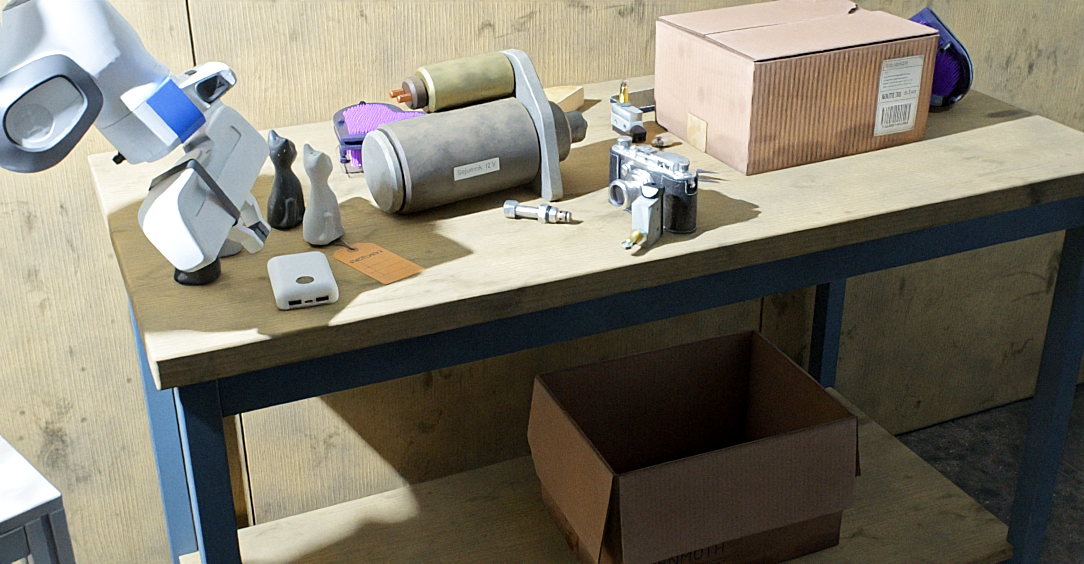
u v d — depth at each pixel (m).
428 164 1.441
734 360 2.106
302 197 1.464
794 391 2.000
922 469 2.136
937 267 2.465
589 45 1.951
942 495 2.068
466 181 1.474
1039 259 2.578
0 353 1.762
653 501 1.748
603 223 1.468
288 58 1.763
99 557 1.957
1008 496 2.431
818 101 1.604
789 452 1.814
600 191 1.560
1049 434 1.834
